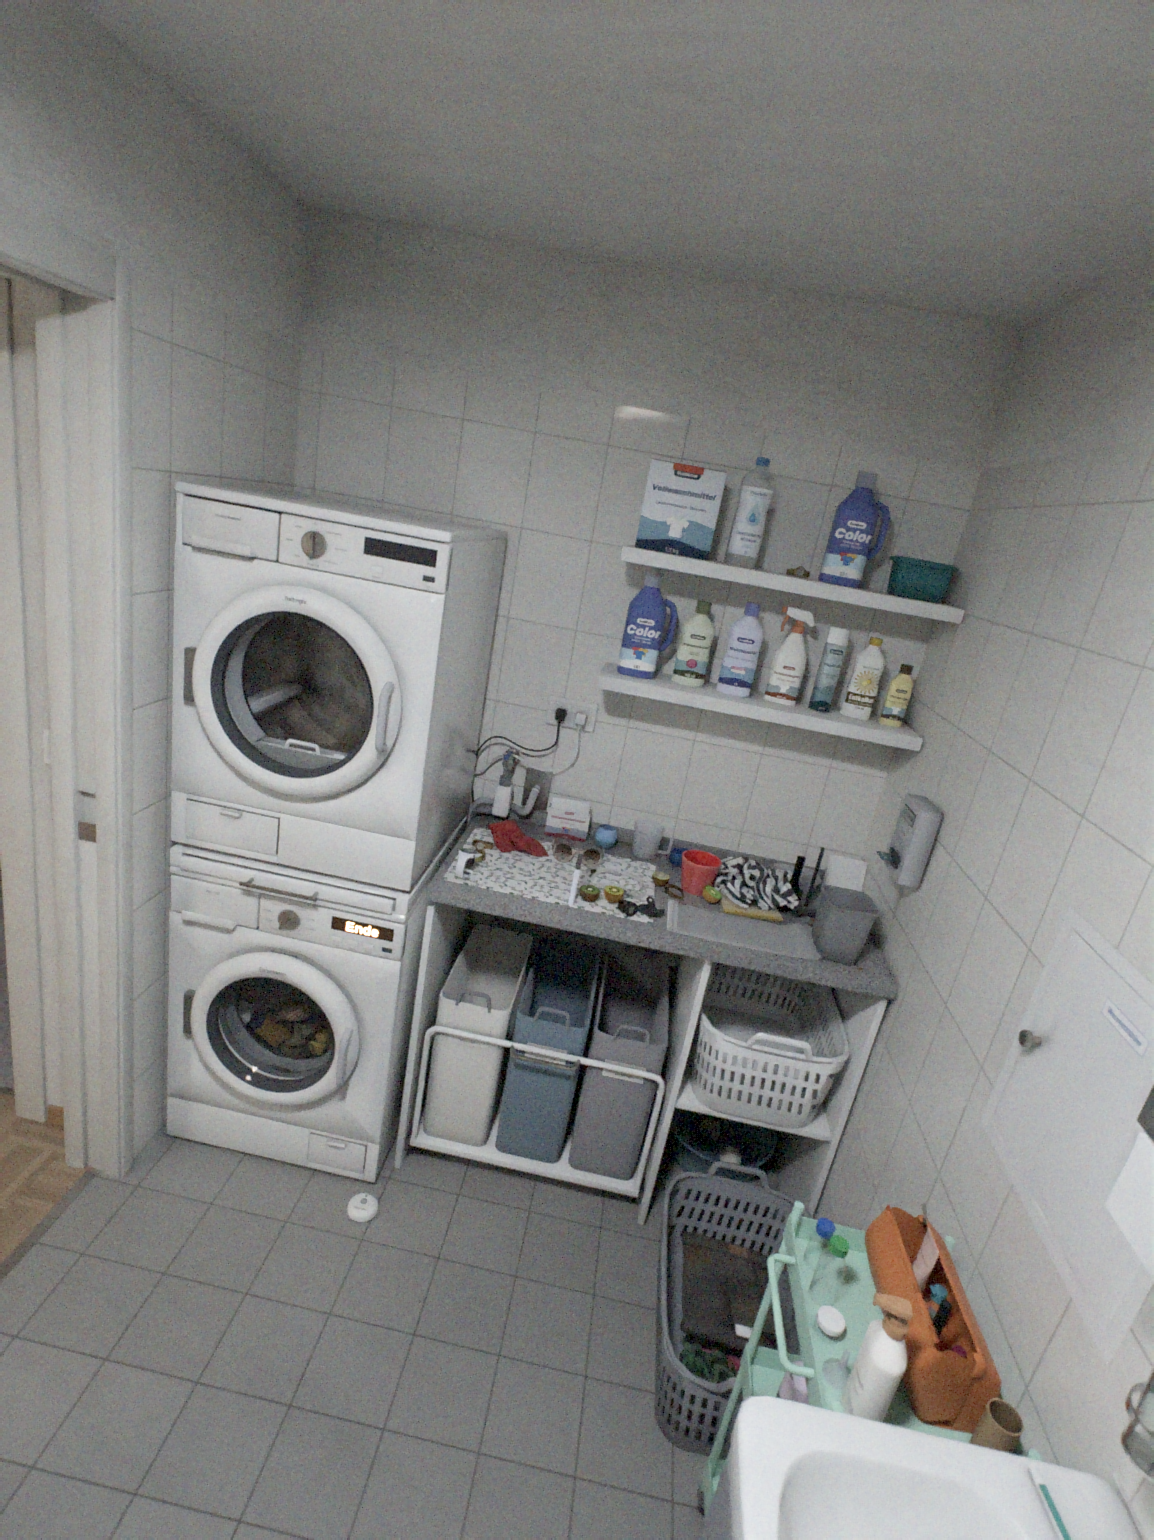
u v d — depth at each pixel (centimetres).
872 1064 196.4
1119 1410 96.9
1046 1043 126.4
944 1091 157.0
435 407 214.0
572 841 235.9
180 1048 209.2
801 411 204.5
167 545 173.2
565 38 109.4
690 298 199.7
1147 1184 77.8
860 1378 105.2
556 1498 156.1
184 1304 178.6
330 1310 183.0
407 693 173.3
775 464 208.8
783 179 139.3
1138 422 136.4
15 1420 152.7
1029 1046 127.5
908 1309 102.4
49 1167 205.0
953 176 127.4
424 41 116.6
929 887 183.8
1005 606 173.8
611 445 211.9
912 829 185.8
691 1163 235.9
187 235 159.6
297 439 220.5
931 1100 161.7
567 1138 232.8
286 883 189.2
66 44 123.4
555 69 117.6
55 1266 181.5
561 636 228.5
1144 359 138.6
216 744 177.0
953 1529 92.2
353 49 122.5
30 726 183.2
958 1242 140.8
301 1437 158.3
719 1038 197.7
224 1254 191.2
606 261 199.4
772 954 192.1
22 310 156.2
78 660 165.2
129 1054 197.1
